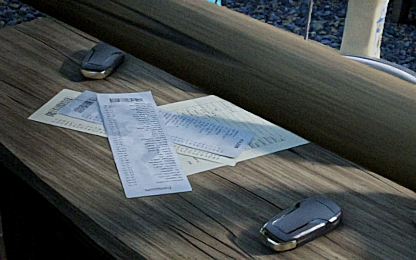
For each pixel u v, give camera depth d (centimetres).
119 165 62.7
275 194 62.2
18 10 254.5
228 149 67.2
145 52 20.9
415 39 284.2
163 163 63.8
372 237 58.8
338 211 58.9
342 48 76.9
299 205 58.8
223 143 68.0
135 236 54.8
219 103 75.1
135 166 62.9
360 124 17.2
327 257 55.8
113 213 56.9
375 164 17.4
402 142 16.7
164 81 77.8
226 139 68.8
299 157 68.0
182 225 56.8
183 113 72.2
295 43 18.8
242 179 63.5
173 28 20.0
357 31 75.4
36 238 76.9
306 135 18.5
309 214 57.6
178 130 69.0
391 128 16.8
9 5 258.6
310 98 17.8
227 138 68.9
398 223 61.0
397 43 276.9
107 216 56.4
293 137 71.1
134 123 68.8
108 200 58.2
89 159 62.9
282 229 55.7
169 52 20.1
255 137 70.1
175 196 60.0
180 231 56.1
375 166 17.5
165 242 54.7
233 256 54.4
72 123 67.6
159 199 59.3
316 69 18.0
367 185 65.4
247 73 18.8
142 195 59.3
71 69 77.2
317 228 56.7
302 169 66.3
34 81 73.8
